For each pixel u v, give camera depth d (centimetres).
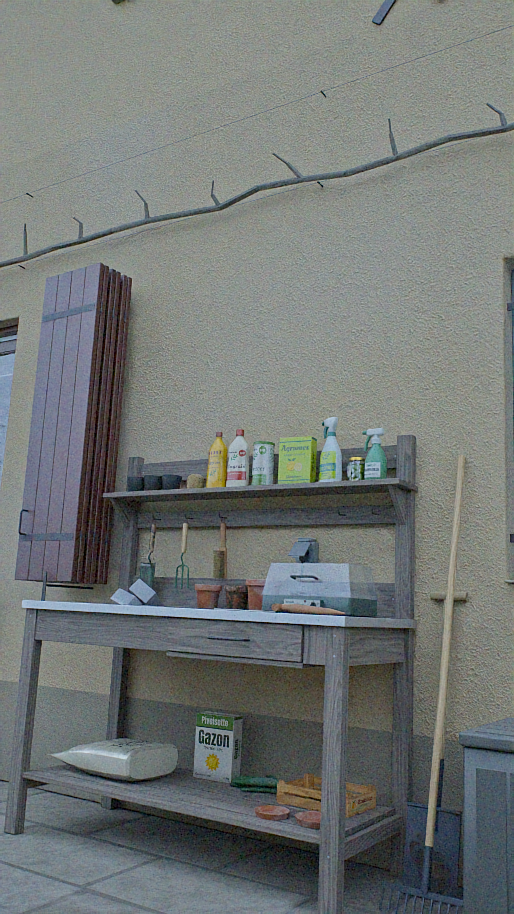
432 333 308.4
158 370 382.1
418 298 314.5
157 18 430.5
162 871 266.1
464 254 307.4
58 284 391.3
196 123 399.5
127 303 389.0
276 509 327.6
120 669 352.7
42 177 458.8
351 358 325.8
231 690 327.0
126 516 364.2
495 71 314.9
